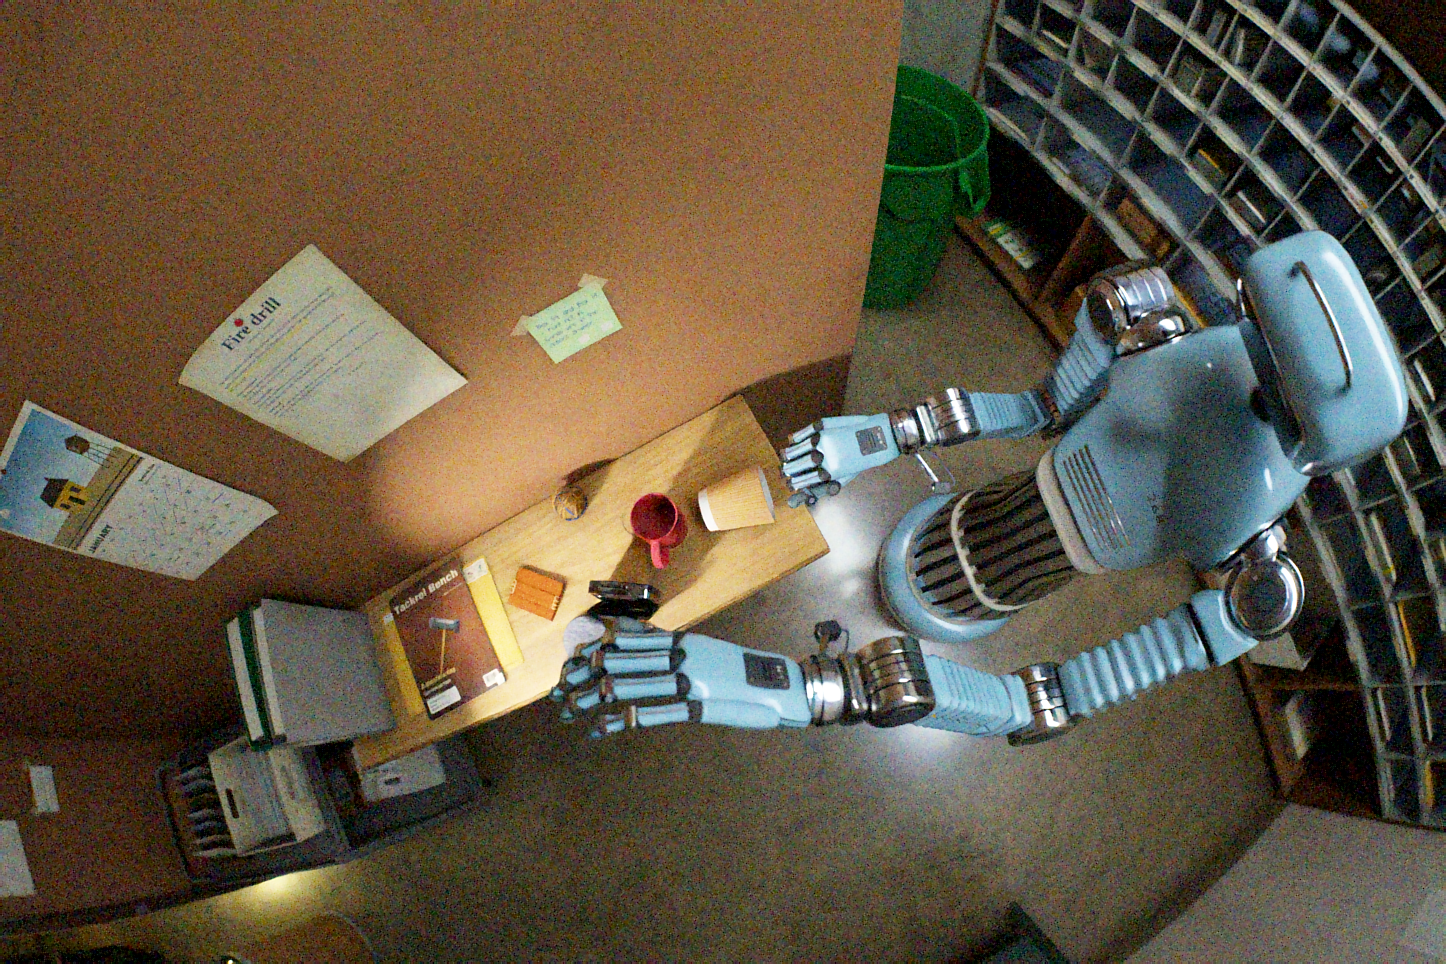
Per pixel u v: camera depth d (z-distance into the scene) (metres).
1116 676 0.465
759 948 1.385
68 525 0.347
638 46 0.342
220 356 0.367
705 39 0.358
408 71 0.273
